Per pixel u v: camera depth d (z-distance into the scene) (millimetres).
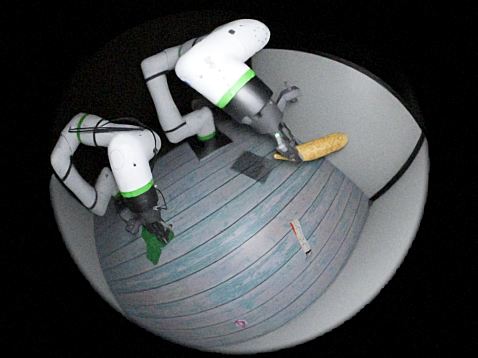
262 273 333
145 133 253
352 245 307
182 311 173
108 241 326
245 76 163
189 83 179
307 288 241
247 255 391
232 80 161
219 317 177
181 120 577
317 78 444
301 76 514
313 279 265
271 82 715
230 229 470
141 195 206
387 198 248
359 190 495
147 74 310
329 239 373
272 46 480
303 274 296
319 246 365
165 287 256
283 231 444
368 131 341
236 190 593
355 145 450
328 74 375
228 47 138
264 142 811
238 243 428
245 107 191
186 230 465
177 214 516
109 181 404
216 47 132
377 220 252
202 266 359
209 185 619
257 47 167
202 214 518
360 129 383
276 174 638
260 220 488
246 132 896
